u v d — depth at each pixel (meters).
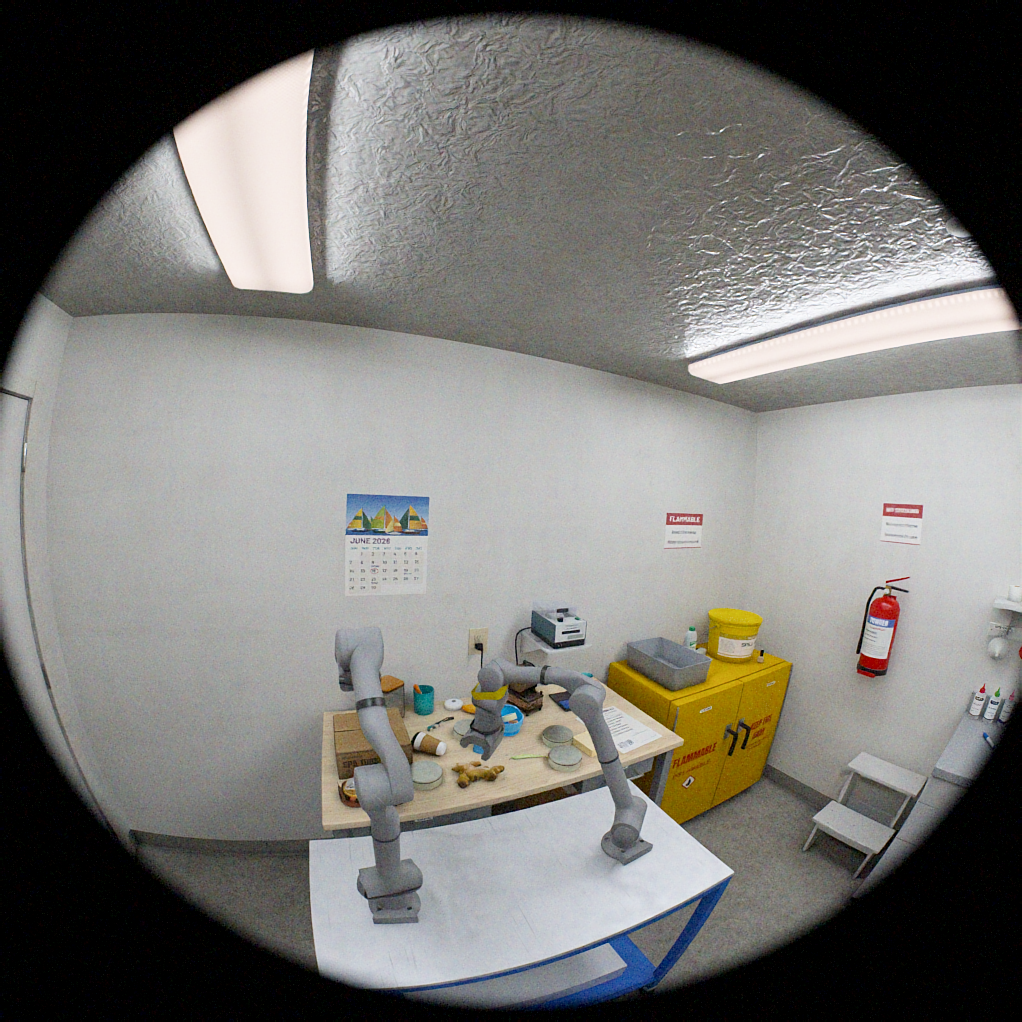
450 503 1.498
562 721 1.395
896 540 1.478
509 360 1.557
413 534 1.446
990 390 1.023
